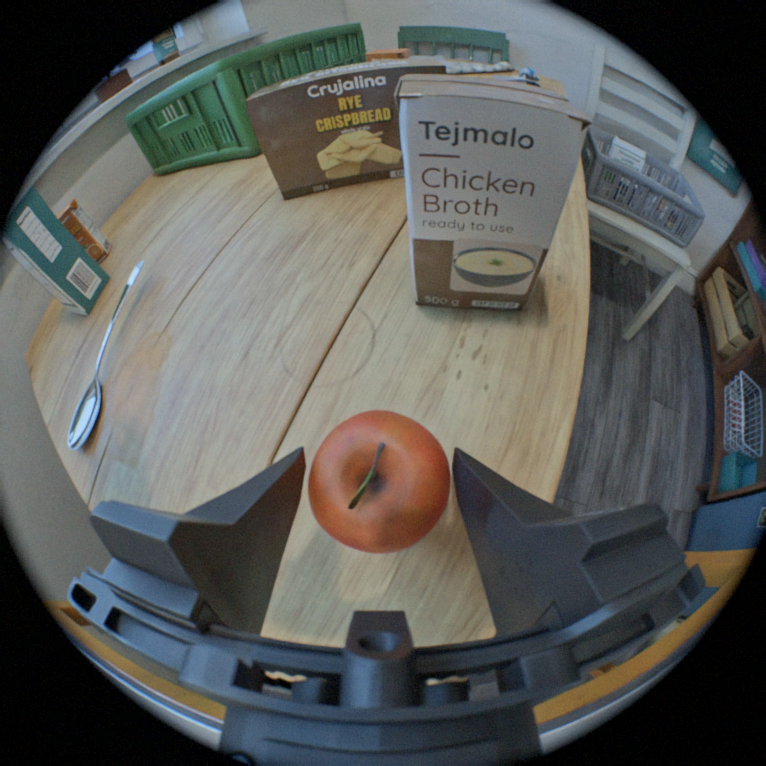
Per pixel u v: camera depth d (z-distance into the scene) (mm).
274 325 206
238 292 224
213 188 314
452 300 187
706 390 807
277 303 214
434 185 113
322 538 149
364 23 595
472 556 138
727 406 645
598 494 760
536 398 167
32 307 289
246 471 168
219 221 274
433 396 174
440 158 100
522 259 145
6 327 230
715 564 144
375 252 223
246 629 62
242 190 295
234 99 238
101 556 533
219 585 55
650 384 865
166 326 224
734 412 617
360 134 214
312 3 413
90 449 185
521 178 101
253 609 69
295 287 218
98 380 213
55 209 260
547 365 174
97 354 228
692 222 462
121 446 182
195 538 50
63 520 409
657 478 734
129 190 416
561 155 86
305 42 254
